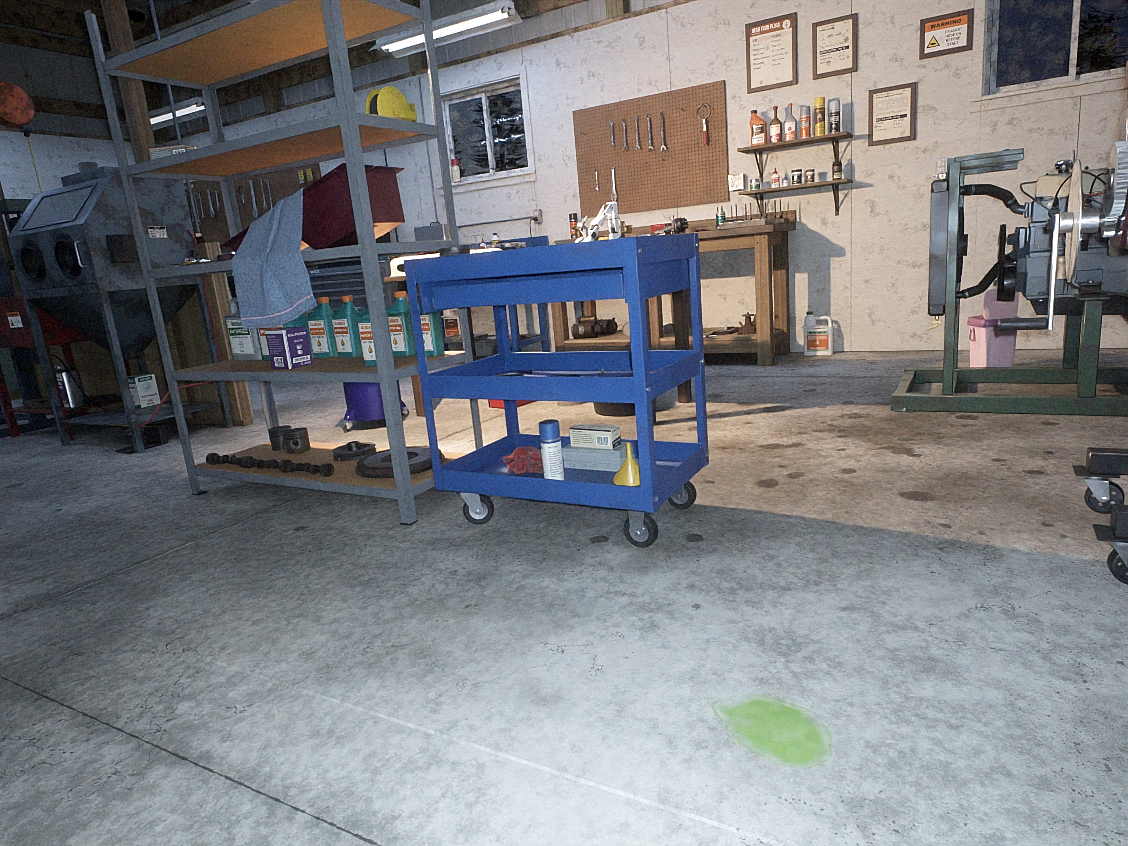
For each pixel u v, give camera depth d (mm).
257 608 1887
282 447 3100
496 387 2086
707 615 1642
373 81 6551
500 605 1780
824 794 1089
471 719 1346
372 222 2197
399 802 1153
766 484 2472
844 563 1835
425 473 2552
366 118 2165
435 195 6352
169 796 1215
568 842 1044
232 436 4063
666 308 5554
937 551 1854
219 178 3026
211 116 2994
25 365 4792
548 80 5565
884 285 4764
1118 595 1567
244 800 1189
